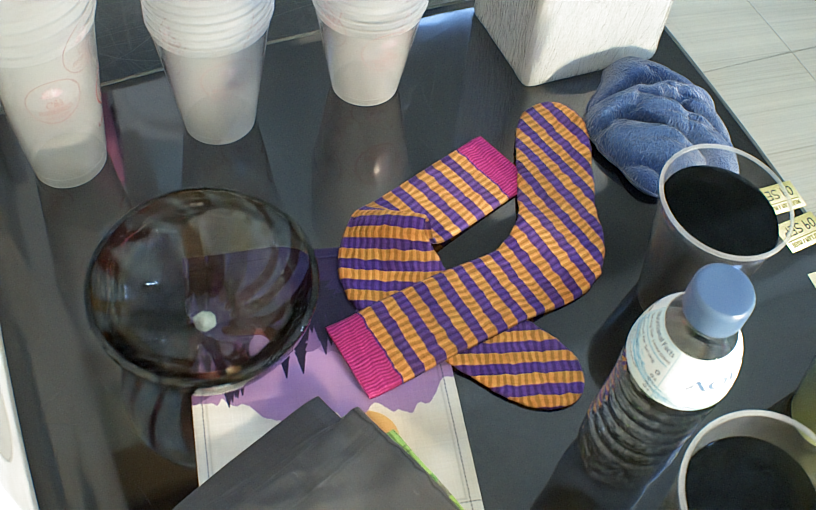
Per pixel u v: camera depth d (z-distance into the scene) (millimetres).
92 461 581
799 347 665
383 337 638
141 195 704
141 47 884
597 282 687
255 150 736
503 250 692
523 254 691
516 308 659
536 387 629
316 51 804
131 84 770
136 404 606
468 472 593
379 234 674
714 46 1973
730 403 635
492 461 602
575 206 720
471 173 732
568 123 766
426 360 631
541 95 792
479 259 685
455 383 632
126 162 722
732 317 428
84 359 622
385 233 672
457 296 660
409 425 609
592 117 758
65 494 566
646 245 709
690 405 470
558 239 698
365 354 632
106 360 623
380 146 747
